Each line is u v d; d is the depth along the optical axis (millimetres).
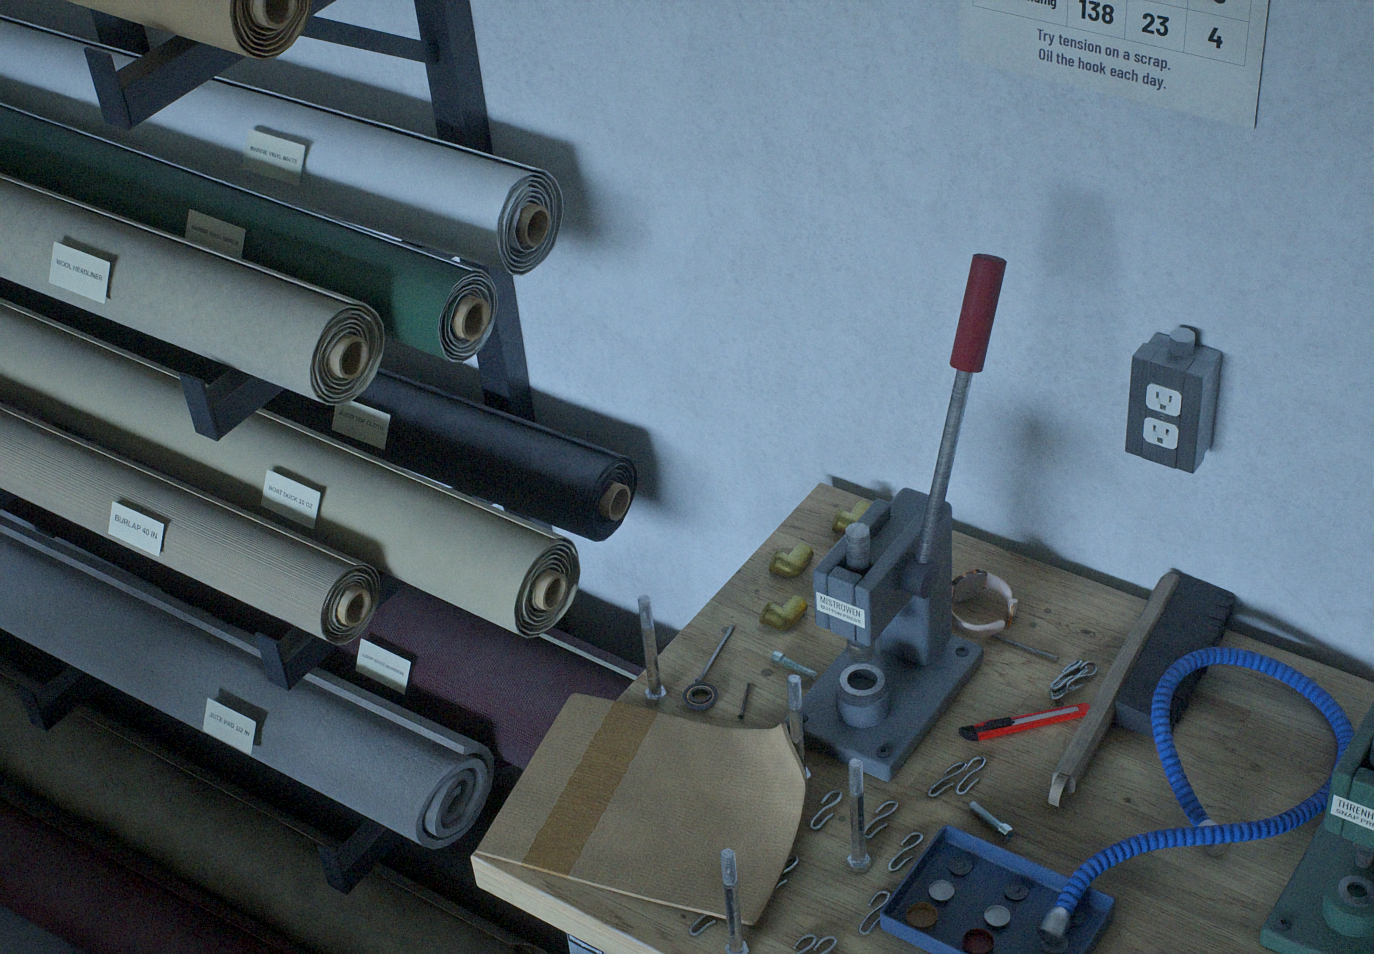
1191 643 1984
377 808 2492
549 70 2169
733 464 2368
